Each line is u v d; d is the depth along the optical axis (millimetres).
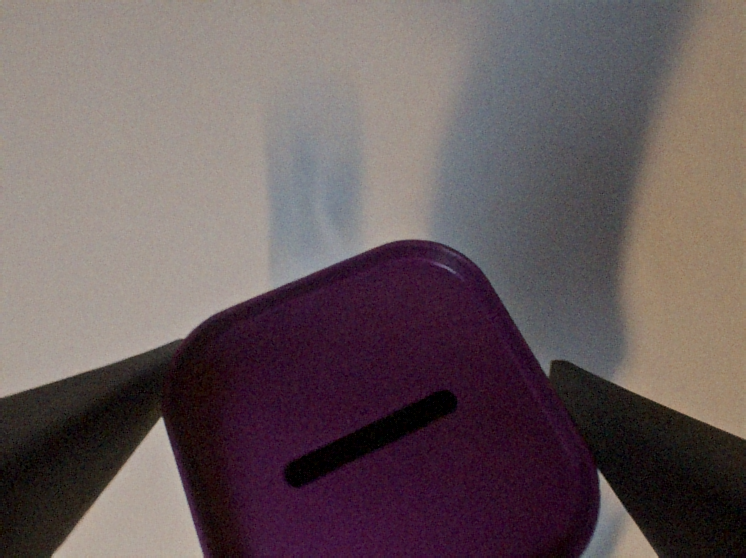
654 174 385
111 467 76
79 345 451
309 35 419
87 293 449
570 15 391
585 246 392
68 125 449
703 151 380
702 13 378
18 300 458
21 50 454
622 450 81
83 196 448
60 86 450
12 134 457
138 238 442
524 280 399
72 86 448
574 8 390
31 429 61
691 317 383
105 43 443
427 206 408
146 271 441
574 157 392
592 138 390
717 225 379
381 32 411
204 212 433
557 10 392
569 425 90
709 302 381
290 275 424
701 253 381
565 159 393
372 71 412
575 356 394
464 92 403
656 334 386
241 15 426
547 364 397
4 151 458
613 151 388
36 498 59
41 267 455
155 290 440
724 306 379
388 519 89
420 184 408
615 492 82
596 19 388
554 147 394
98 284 448
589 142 390
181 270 437
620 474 81
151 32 437
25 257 457
